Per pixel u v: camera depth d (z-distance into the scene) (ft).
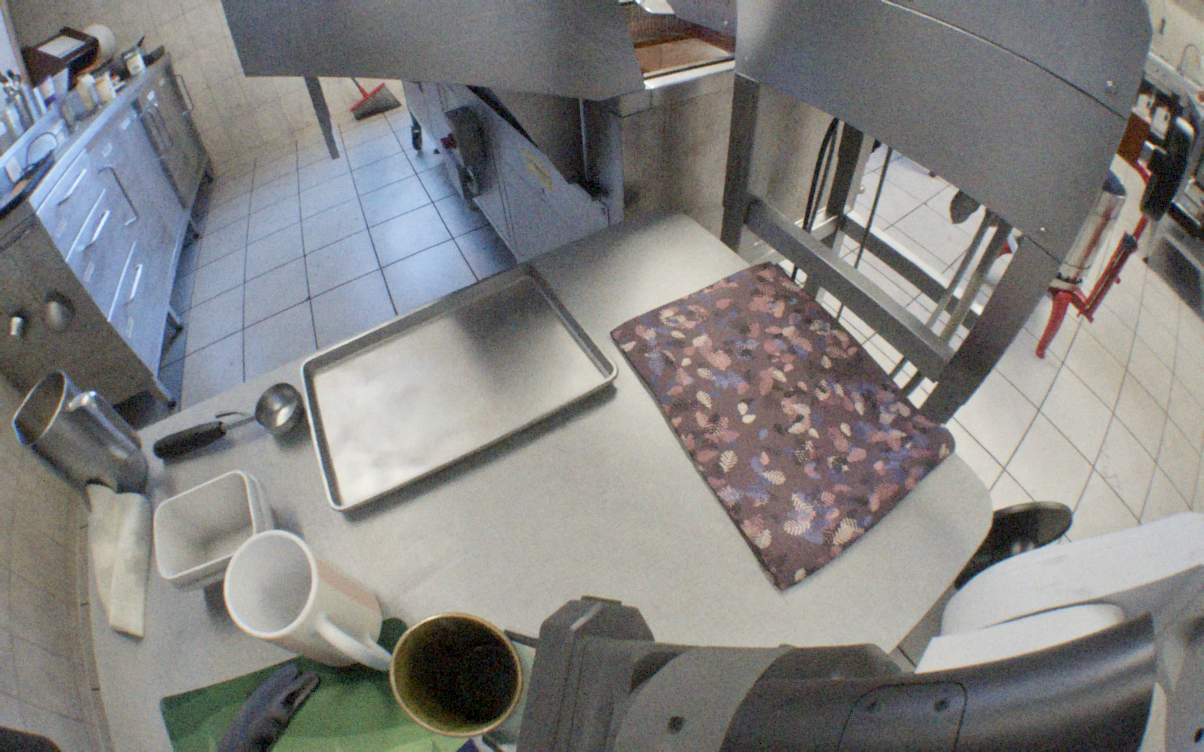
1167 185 0.658
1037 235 0.938
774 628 0.937
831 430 1.307
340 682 0.856
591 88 1.767
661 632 0.972
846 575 1.001
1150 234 5.053
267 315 5.326
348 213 6.789
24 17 4.043
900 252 2.432
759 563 1.072
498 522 1.222
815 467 1.230
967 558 0.936
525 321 1.748
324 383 1.588
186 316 5.420
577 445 1.386
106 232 3.655
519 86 1.622
